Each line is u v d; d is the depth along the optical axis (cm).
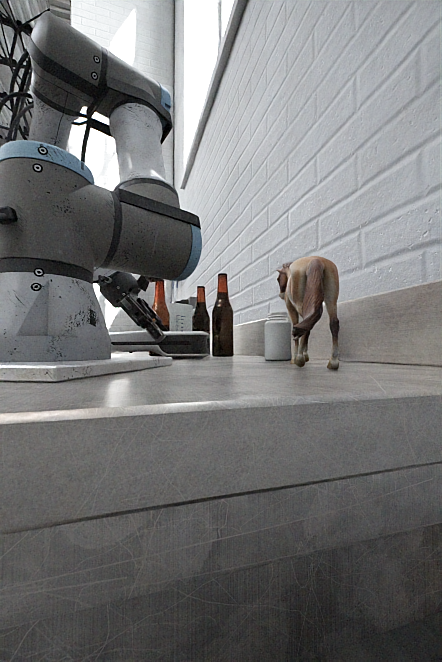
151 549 14.9
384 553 23.8
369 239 54.3
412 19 46.4
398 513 19.6
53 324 27.3
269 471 12.7
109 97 41.1
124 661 17.9
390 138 50.1
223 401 12.5
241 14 119.4
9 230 27.1
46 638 16.7
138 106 40.7
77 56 37.0
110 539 14.4
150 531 14.9
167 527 15.2
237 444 12.3
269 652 20.6
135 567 14.6
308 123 73.6
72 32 36.5
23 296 26.1
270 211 93.4
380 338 41.9
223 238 141.2
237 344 98.1
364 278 55.4
